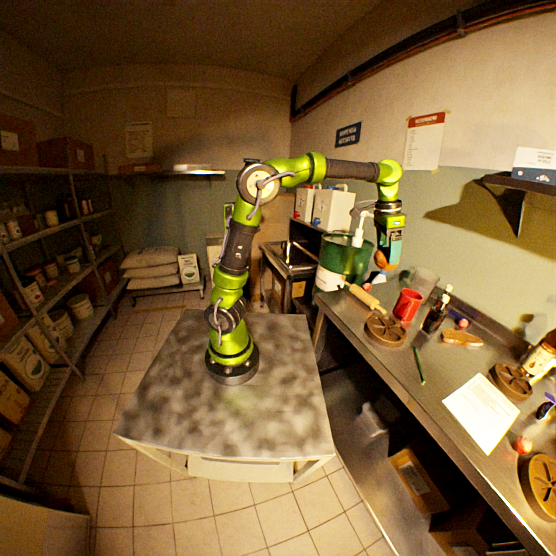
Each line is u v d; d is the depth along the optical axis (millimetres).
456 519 276
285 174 278
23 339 621
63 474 431
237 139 1838
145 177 1605
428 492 392
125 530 344
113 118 1251
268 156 2050
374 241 1119
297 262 1317
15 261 767
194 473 592
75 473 465
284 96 1709
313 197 1392
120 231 1829
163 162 1683
